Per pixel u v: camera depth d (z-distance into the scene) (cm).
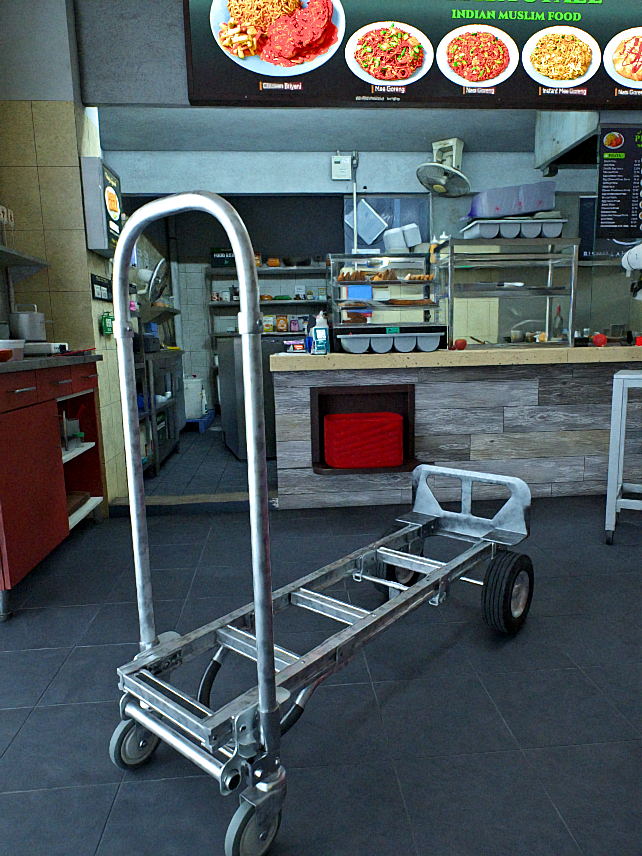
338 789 121.1
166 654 124.1
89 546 269.3
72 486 301.6
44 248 288.6
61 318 294.5
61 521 241.2
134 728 126.2
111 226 302.7
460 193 477.9
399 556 176.7
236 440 448.3
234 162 473.1
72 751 134.2
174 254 721.2
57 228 287.7
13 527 198.3
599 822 111.5
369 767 127.1
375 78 287.5
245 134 433.2
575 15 290.9
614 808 114.7
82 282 292.7
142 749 127.2
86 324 296.0
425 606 202.0
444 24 286.3
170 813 115.9
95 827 113.0
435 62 288.7
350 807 116.4
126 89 292.3
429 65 288.7
